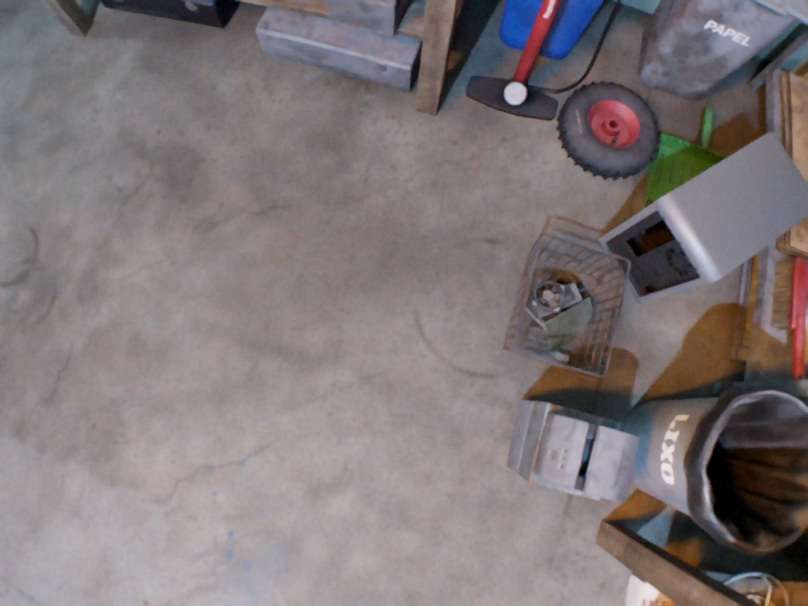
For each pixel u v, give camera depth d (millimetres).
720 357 1005
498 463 961
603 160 1024
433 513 941
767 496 722
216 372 995
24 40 1174
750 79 1156
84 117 1118
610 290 1035
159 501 940
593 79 1143
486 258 1048
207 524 932
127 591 900
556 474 720
